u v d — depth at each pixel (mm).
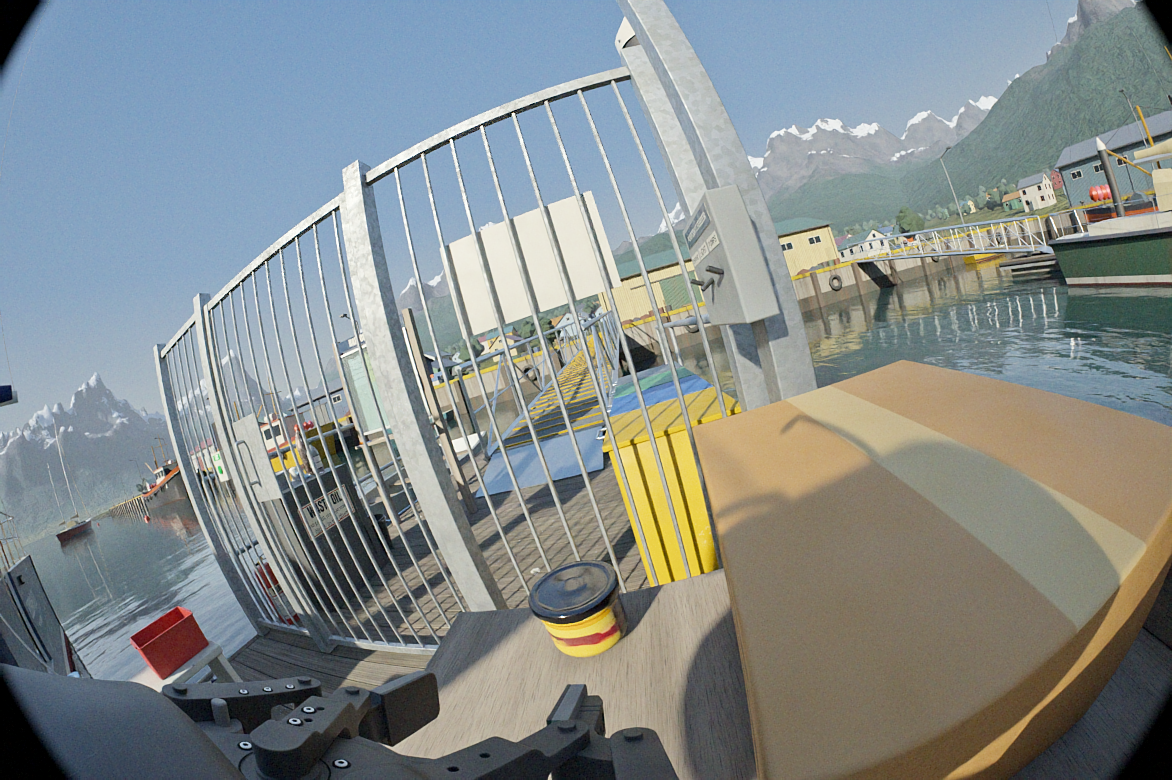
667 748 167
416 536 2855
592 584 299
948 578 63
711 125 595
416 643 1410
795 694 58
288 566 1308
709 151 602
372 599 1878
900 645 55
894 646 56
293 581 1297
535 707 231
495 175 1019
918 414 162
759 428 246
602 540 2098
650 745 59
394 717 81
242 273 1149
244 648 1249
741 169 600
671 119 921
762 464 191
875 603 72
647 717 200
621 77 944
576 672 267
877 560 87
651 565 1100
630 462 1174
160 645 522
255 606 1416
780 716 54
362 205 1036
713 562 1185
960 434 122
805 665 65
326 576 1800
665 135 929
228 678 767
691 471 1159
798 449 190
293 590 1304
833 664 61
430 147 1021
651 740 61
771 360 642
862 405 210
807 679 61
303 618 1301
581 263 1047
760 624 86
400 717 84
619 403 1845
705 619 291
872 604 72
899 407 182
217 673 790
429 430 1148
